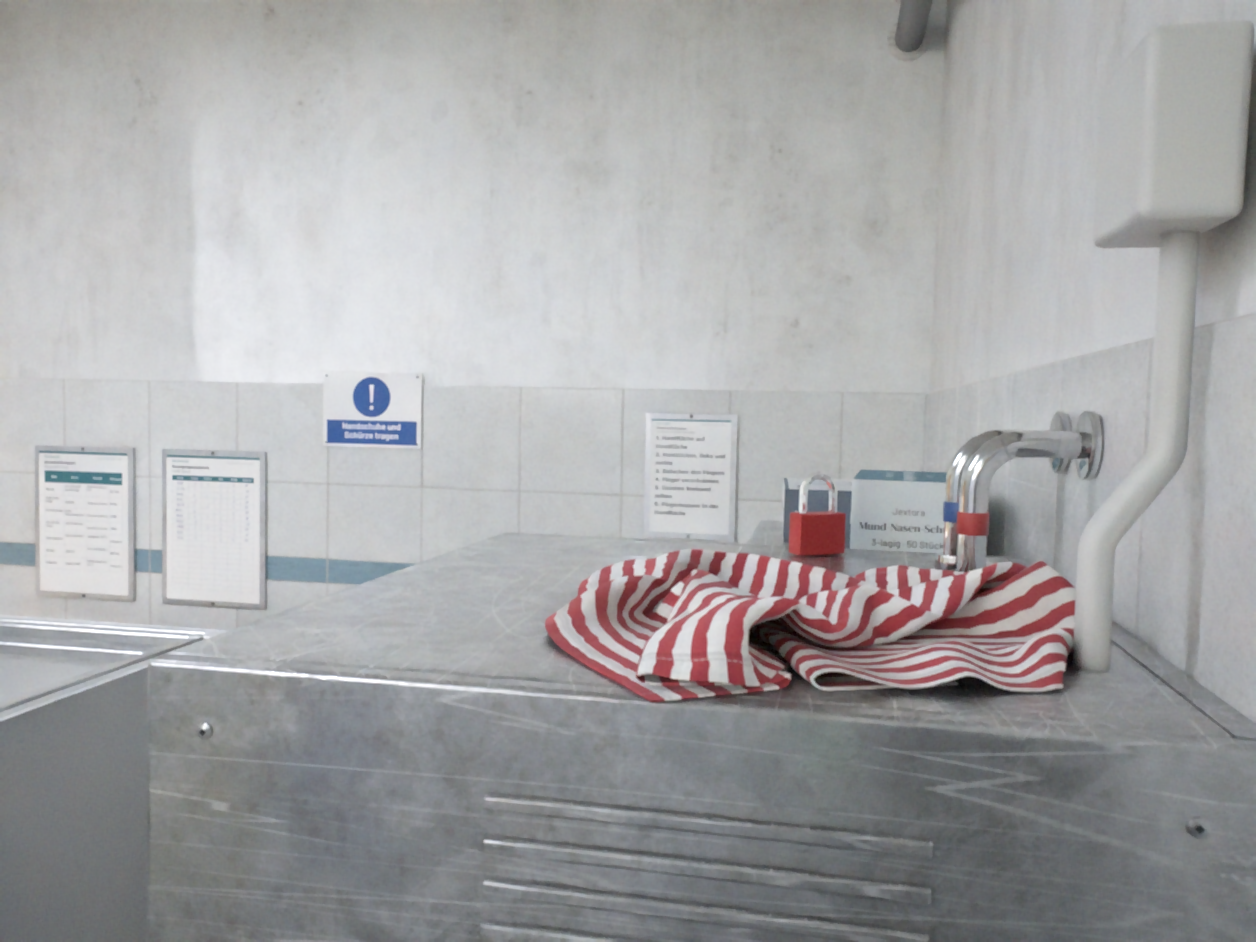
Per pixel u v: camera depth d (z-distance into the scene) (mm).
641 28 1821
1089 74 713
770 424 1801
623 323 1856
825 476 823
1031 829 372
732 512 1816
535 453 1895
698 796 397
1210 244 472
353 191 1952
